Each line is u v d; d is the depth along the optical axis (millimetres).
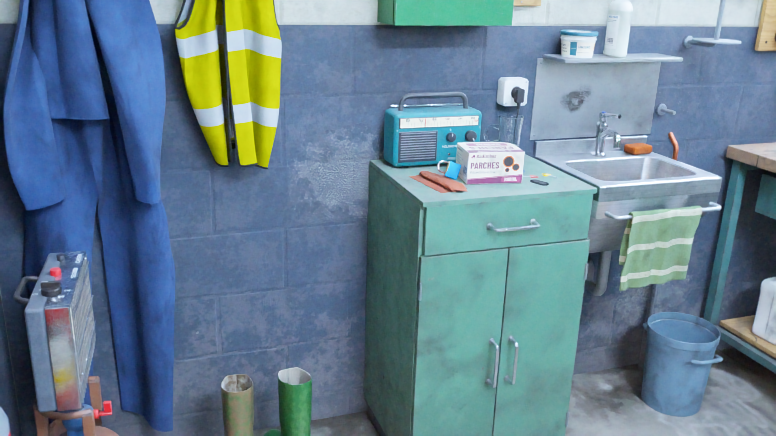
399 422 2179
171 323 2053
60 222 1876
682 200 2226
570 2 2313
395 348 2159
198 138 2060
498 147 2058
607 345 2828
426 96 2150
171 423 2156
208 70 1903
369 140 2234
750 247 2917
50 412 1644
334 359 2438
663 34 2465
